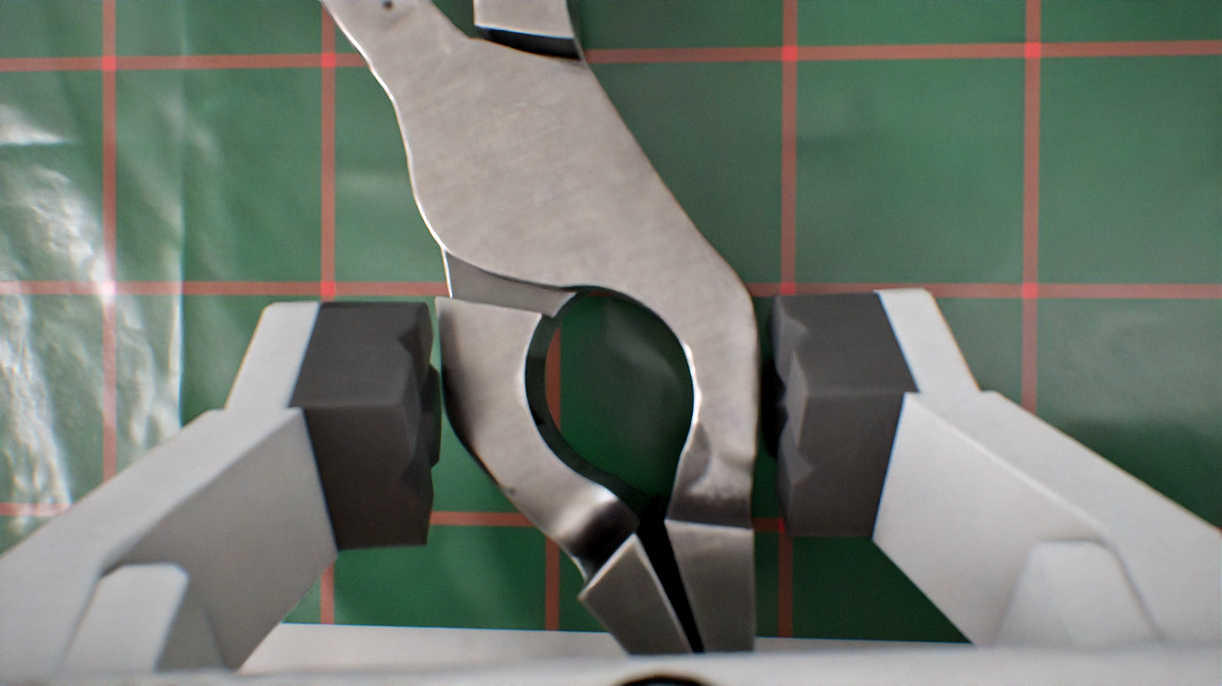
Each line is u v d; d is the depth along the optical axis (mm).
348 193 124
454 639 125
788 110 120
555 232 100
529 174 100
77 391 127
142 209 126
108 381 127
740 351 98
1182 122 117
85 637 64
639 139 121
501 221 100
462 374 100
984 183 118
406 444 86
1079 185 117
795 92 120
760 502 121
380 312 94
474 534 123
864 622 120
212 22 125
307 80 124
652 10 121
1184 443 117
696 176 121
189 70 125
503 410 99
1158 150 117
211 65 125
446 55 102
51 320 127
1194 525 71
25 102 127
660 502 118
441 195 101
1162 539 70
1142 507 73
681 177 121
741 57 120
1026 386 118
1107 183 117
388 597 124
